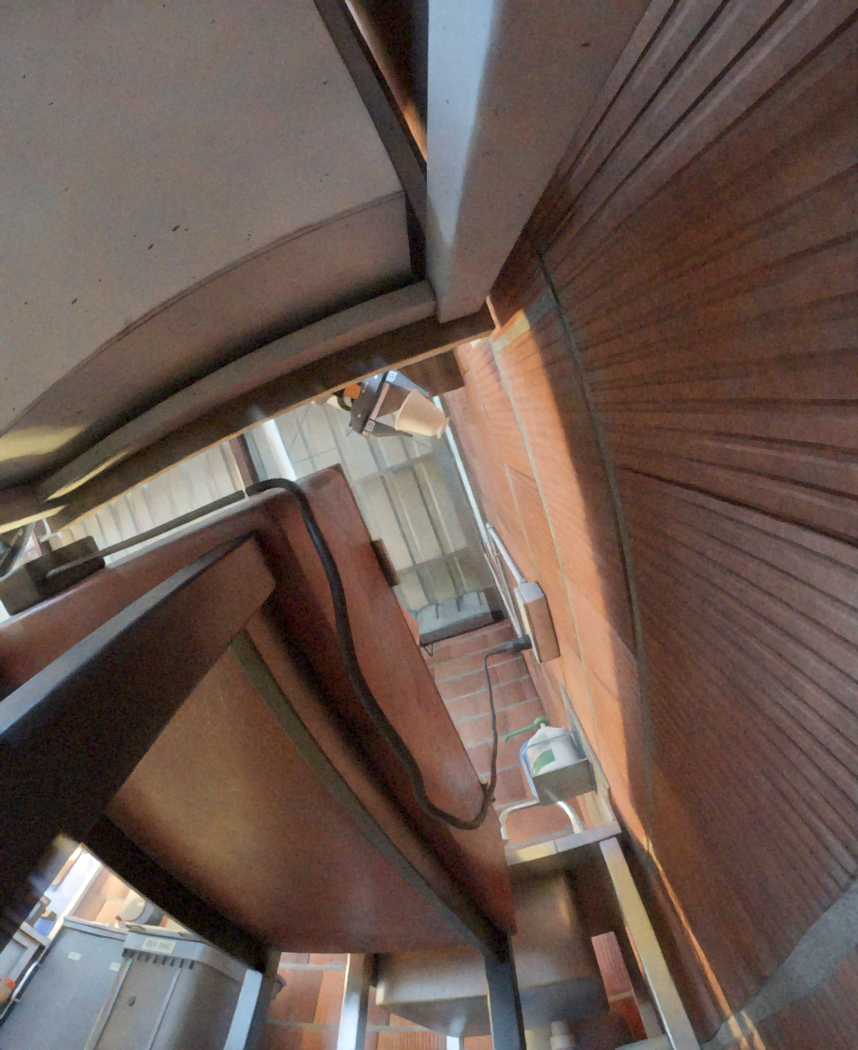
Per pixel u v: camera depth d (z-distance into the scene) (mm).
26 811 54
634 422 212
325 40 131
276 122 147
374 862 324
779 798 137
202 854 338
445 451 3080
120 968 750
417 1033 808
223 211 162
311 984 1042
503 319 388
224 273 178
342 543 335
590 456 306
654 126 89
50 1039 615
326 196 162
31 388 187
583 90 67
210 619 153
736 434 129
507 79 61
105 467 350
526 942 460
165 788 302
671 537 214
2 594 306
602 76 62
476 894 346
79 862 1782
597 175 133
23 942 1089
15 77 121
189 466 4452
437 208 158
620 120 100
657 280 136
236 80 137
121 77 130
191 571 166
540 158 101
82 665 87
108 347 188
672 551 218
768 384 102
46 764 64
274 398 353
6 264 162
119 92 133
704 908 244
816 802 109
